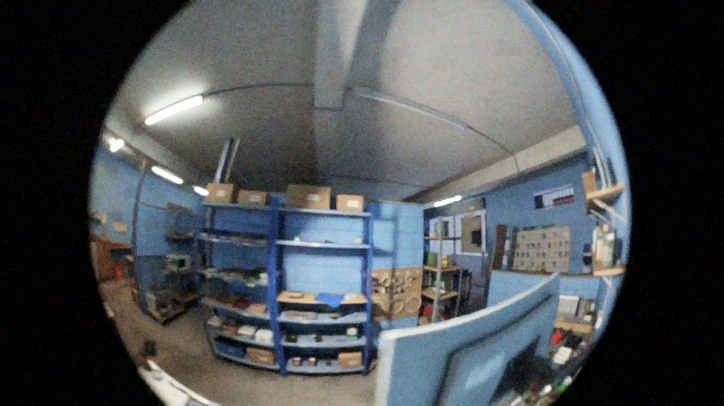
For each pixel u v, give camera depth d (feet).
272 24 1.390
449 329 0.472
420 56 2.370
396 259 6.035
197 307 5.611
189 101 2.390
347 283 5.511
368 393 3.119
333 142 4.941
